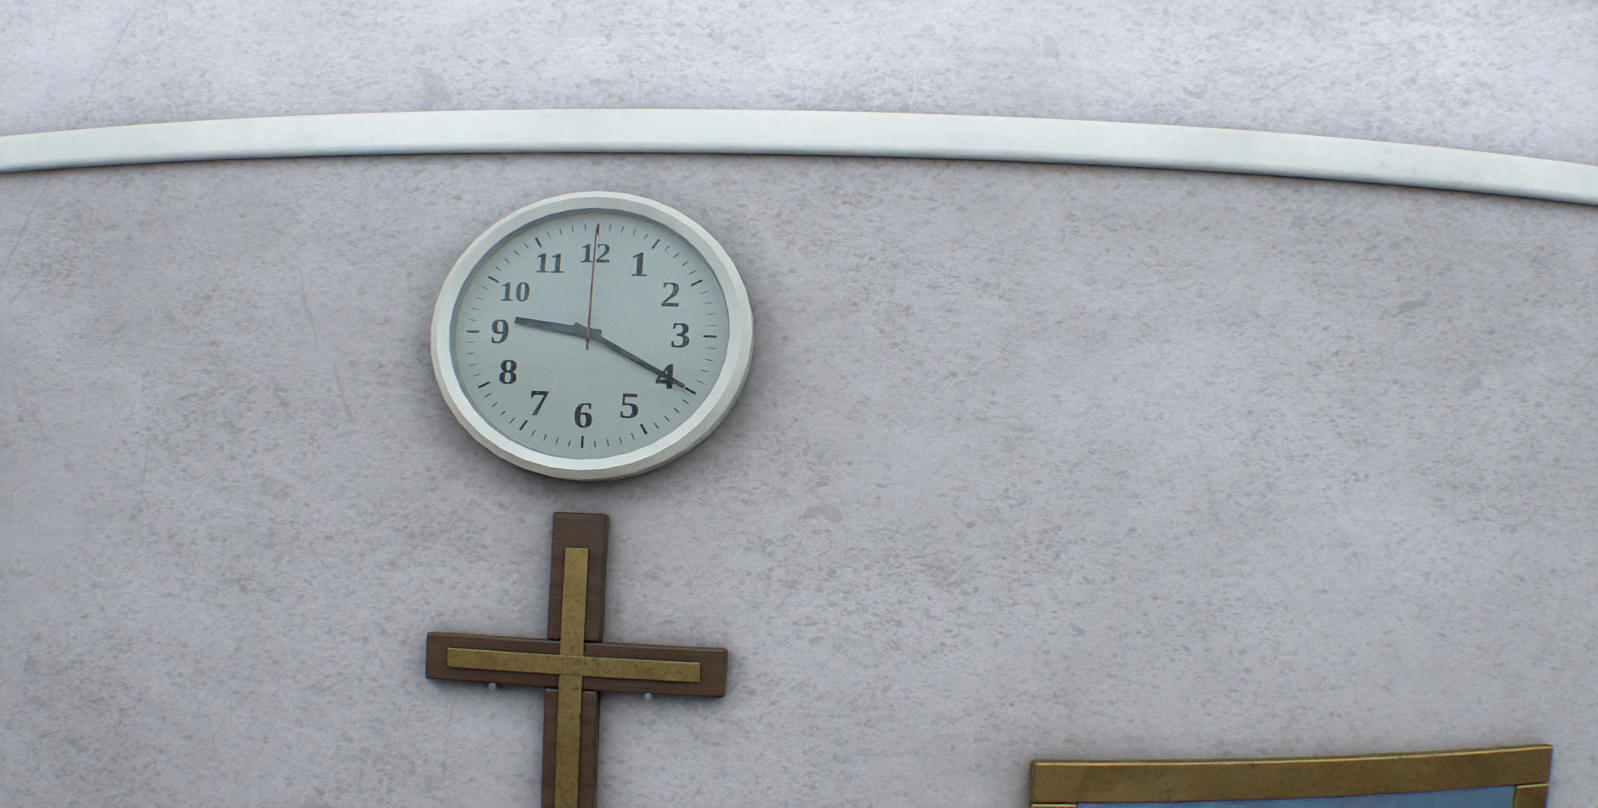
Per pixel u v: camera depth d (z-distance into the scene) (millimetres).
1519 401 1150
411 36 1254
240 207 1235
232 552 1184
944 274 1193
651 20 1243
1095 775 1100
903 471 1168
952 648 1143
